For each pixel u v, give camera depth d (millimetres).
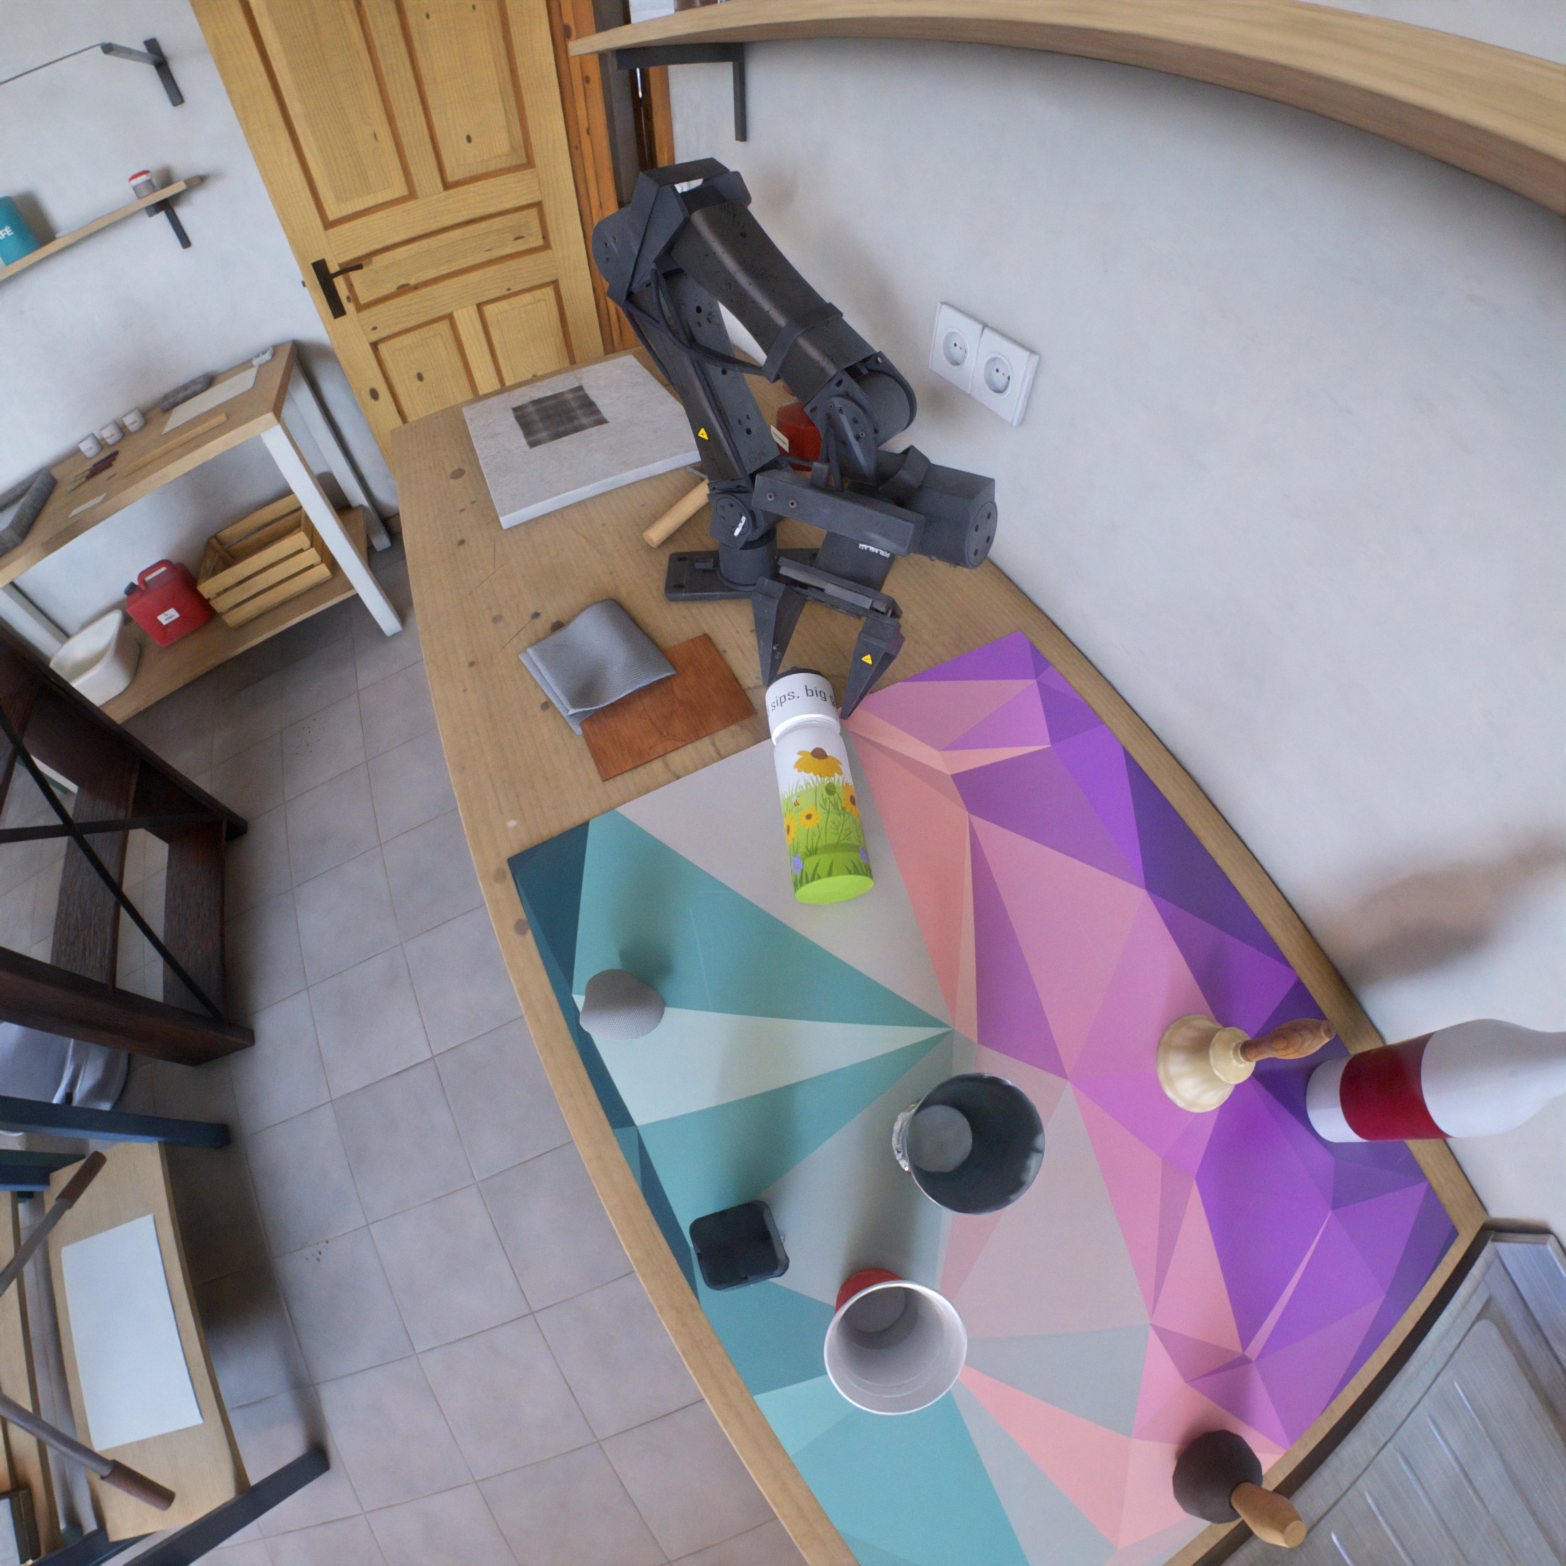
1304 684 427
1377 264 232
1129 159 324
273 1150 1093
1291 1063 436
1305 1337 318
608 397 905
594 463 802
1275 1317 331
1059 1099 434
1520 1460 228
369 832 1517
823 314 407
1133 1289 357
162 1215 815
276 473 1702
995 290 513
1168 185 314
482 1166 1132
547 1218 1088
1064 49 264
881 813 557
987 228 475
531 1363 930
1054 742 597
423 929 1392
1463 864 336
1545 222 147
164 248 991
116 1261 743
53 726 924
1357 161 206
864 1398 259
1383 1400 280
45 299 874
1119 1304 352
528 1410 877
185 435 1092
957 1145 408
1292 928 499
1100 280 413
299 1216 1027
